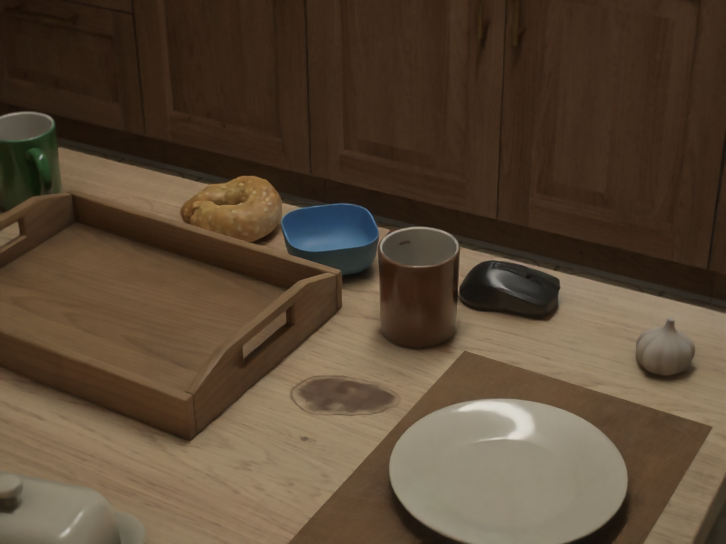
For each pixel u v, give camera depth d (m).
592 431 1.216
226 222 1.525
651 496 1.172
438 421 1.234
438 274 1.324
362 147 3.005
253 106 3.090
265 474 1.205
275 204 1.548
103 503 1.091
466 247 3.044
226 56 3.061
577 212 2.816
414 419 1.268
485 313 1.422
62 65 3.309
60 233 1.557
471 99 2.811
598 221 2.802
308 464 1.216
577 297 1.447
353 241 1.536
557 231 2.860
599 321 1.407
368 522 1.146
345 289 1.465
